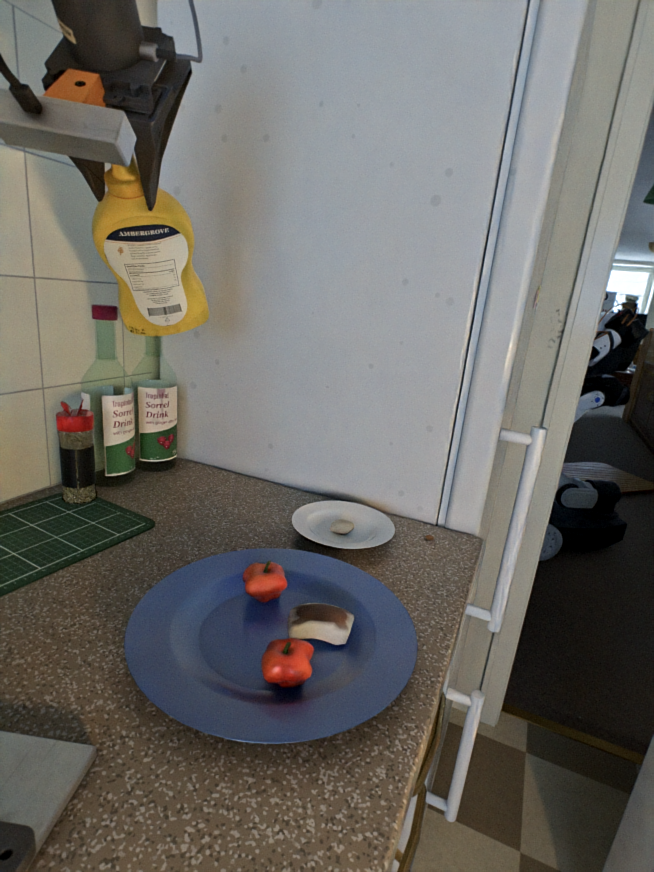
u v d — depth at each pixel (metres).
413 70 0.616
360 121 0.655
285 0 0.658
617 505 3.433
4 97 0.328
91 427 0.671
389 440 0.746
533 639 1.938
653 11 0.985
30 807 0.292
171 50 0.371
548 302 1.195
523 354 0.932
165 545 0.609
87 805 0.306
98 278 0.745
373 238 0.685
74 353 0.734
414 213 0.655
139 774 0.328
